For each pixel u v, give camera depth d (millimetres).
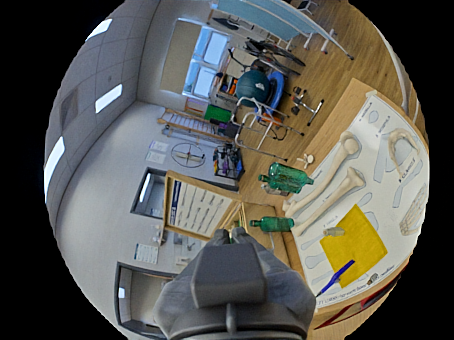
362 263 307
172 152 3386
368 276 266
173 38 3247
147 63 3620
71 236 1164
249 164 3212
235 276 52
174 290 66
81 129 1851
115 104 3026
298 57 2125
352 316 273
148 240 1902
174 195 817
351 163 442
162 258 1821
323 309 355
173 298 59
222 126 4106
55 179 1127
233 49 3446
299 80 2042
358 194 396
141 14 2001
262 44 1892
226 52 3827
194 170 3293
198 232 1072
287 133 2148
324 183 517
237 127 4286
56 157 1125
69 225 1239
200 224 993
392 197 276
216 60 4187
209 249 76
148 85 4097
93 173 2078
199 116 5138
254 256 66
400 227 214
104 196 1958
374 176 350
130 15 1595
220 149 4250
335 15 1197
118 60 2319
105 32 1189
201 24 3158
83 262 1079
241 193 3288
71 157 1661
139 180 2510
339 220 442
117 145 2777
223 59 3942
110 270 1311
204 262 64
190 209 889
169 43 3372
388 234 258
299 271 537
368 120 387
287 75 2393
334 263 403
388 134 310
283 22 1624
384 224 282
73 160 1745
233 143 4404
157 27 2931
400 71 139
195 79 4405
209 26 3234
